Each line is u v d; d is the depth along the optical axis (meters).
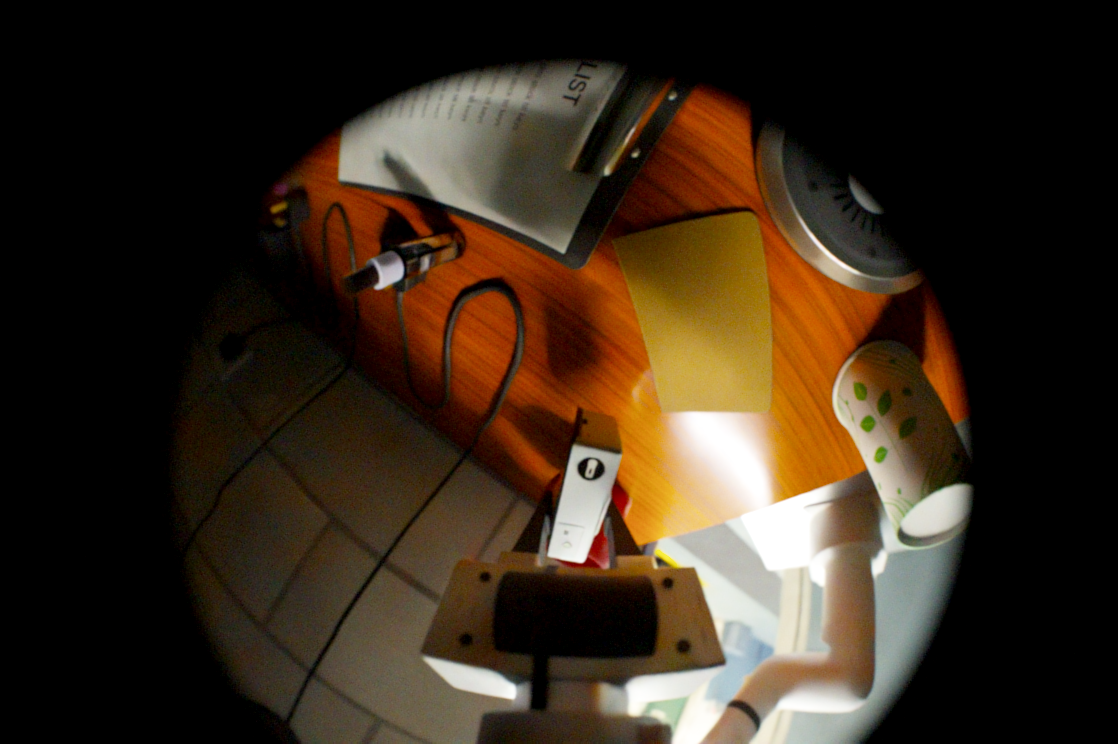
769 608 2.319
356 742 0.192
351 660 0.254
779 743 0.511
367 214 0.162
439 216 0.155
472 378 0.299
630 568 0.146
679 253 0.123
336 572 0.295
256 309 0.320
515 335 0.229
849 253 0.061
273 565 0.244
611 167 0.092
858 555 0.218
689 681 0.092
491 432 0.367
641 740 0.060
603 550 0.288
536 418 0.304
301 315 0.365
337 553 0.306
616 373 0.216
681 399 0.201
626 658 0.093
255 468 0.269
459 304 0.216
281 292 0.332
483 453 0.424
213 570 0.176
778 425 0.176
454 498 0.423
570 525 0.202
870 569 0.200
